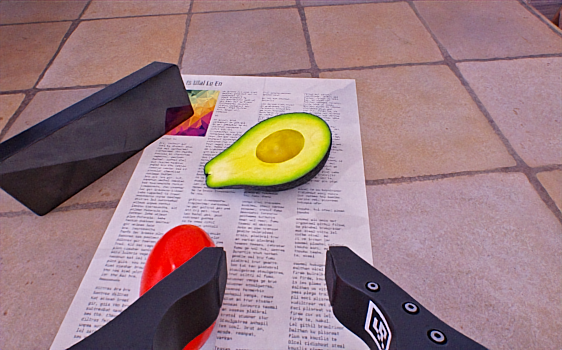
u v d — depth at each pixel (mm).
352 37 416
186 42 416
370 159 286
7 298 215
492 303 208
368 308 111
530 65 370
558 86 345
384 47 400
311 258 229
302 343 195
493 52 388
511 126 309
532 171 274
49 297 215
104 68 382
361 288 112
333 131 308
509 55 384
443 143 296
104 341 89
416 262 226
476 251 230
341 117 320
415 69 370
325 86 352
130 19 457
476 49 393
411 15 450
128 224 249
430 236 238
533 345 192
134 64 386
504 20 436
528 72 362
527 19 437
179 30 435
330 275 128
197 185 271
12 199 266
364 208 254
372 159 286
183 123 319
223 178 245
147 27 442
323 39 414
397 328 95
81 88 358
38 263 230
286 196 262
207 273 119
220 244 237
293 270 223
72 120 234
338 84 354
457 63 375
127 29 440
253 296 213
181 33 430
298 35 422
